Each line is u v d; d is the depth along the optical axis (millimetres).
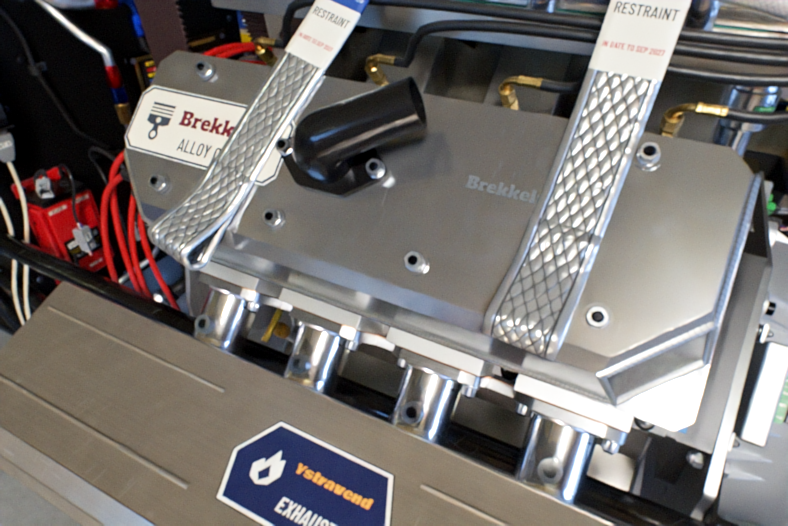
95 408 349
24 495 1092
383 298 376
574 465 426
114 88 767
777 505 568
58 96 862
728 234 308
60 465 315
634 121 332
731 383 473
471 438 518
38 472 320
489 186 360
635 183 330
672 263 314
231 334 565
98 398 356
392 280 369
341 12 427
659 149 322
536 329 304
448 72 561
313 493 302
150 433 334
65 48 851
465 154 371
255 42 519
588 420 420
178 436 332
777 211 761
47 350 391
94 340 401
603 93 340
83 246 889
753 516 599
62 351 391
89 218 902
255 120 433
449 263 358
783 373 459
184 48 702
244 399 357
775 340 536
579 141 343
